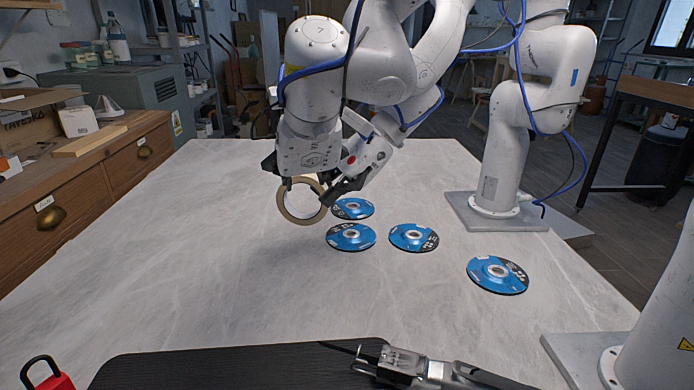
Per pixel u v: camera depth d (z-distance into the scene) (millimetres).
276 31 3808
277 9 5918
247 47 4661
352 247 737
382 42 378
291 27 370
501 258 712
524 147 779
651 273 2037
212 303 592
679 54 4738
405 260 710
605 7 5793
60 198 986
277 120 4954
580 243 2221
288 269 677
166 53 2047
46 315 561
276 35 3826
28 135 1125
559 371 488
